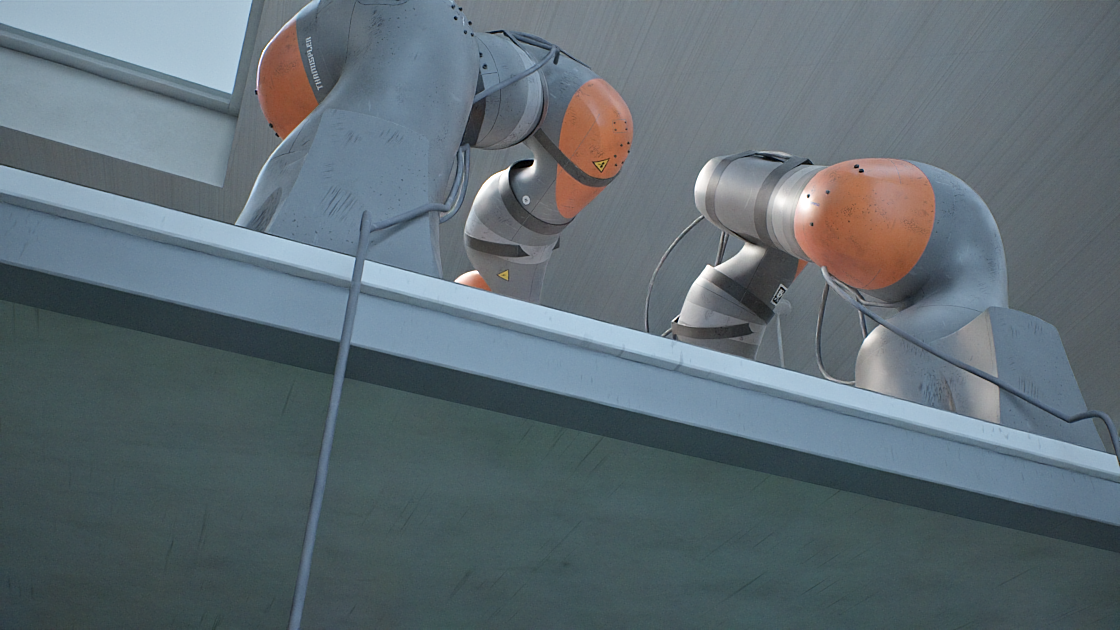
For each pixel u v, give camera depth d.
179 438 0.987
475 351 0.805
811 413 0.903
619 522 1.109
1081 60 2.819
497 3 2.718
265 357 0.785
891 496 0.940
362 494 1.071
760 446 0.874
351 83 0.972
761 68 2.868
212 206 3.381
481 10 2.737
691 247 3.484
